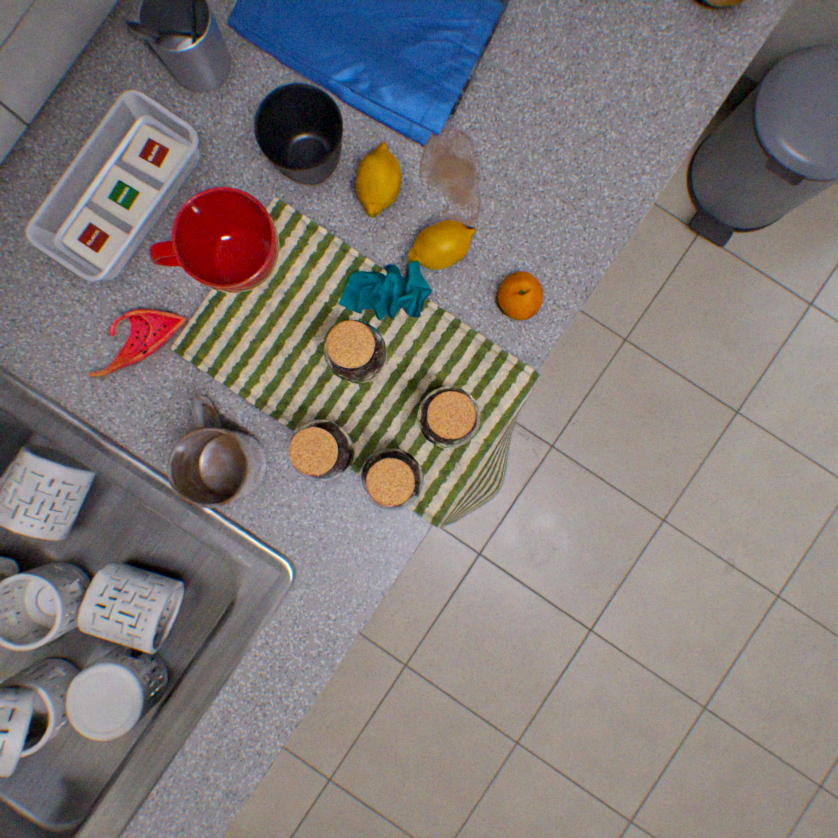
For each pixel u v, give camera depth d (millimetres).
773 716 1714
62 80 850
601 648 1721
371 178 798
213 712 819
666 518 1734
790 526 1733
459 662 1719
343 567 826
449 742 1711
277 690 820
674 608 1725
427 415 706
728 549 1731
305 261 837
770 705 1715
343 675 1718
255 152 846
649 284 1758
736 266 1760
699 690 1717
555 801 1706
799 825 1704
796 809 1705
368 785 1707
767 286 1758
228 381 831
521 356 836
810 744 1712
